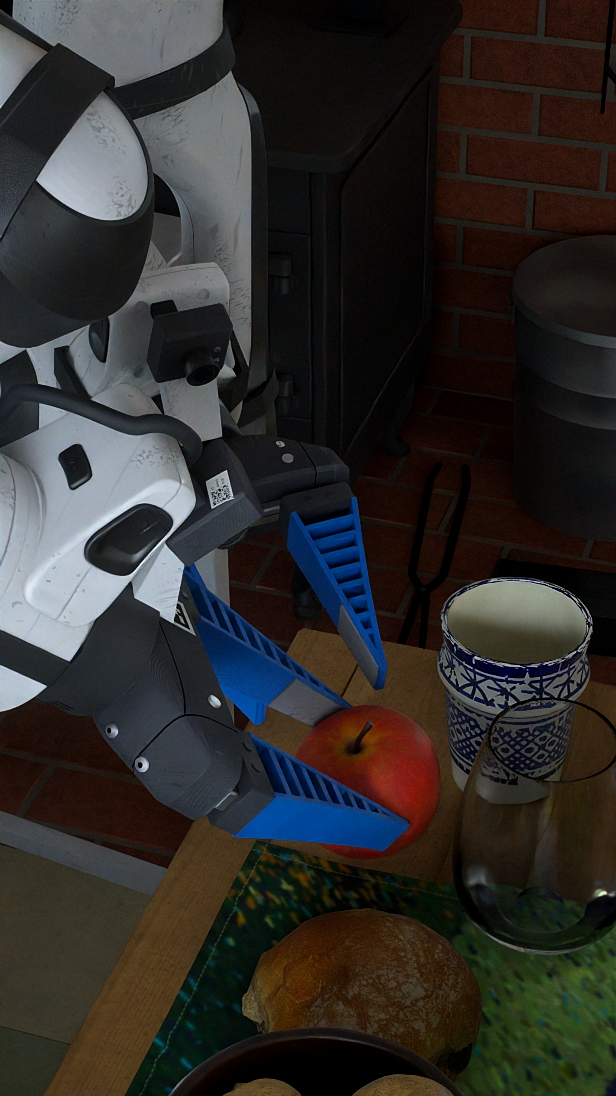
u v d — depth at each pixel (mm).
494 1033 878
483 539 2805
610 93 2788
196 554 716
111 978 908
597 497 2751
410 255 2699
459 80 2850
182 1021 885
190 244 1119
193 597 837
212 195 1071
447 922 934
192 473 725
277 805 742
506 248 2972
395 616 2655
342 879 959
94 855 1985
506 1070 861
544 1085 854
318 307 2345
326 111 2309
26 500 683
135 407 703
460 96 2860
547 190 2901
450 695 976
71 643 693
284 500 959
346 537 946
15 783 2378
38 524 683
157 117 1018
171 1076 859
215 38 1024
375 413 2666
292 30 2533
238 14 2519
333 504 962
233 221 1084
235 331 1116
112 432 698
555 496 2785
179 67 1005
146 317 954
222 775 719
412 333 2792
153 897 953
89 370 984
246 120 1064
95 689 726
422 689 1081
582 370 2641
